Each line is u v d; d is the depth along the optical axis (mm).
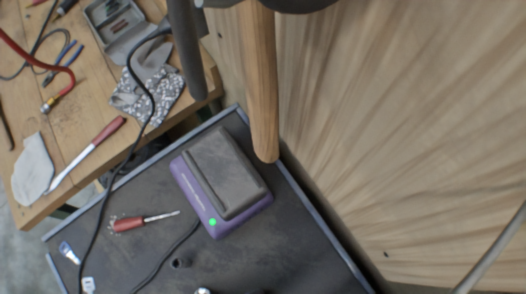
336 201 391
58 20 881
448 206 179
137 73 779
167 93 774
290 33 236
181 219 556
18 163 724
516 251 134
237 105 608
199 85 403
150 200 566
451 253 203
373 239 345
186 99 786
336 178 342
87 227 552
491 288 172
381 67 165
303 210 559
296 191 562
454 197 168
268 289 522
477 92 114
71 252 538
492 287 170
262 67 202
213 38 456
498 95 104
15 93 809
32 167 729
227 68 645
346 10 161
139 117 766
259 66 201
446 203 179
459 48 110
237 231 550
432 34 119
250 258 537
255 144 345
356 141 247
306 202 557
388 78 166
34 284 1395
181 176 523
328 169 348
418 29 125
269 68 205
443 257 217
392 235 288
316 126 306
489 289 175
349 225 400
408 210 231
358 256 590
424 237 230
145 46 777
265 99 238
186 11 285
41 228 1482
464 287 86
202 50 721
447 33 111
